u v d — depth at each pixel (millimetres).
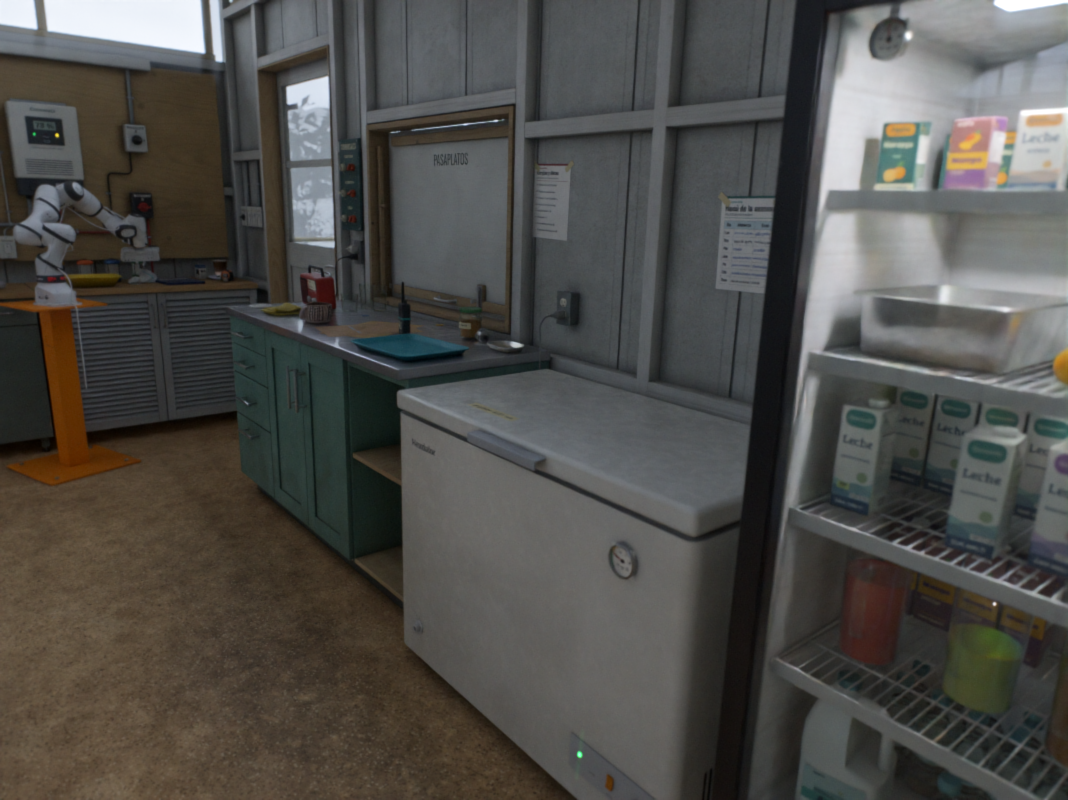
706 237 2119
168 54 4516
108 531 3193
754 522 1298
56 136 4135
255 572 2879
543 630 1776
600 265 2460
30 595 2671
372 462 2583
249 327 3280
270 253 4580
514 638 1877
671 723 1487
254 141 4650
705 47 2036
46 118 4090
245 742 1980
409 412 2136
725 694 1402
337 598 2708
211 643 2414
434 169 3217
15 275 4317
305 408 2908
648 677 1517
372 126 3377
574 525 1634
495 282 2992
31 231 3591
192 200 4750
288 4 4009
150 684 2204
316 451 2902
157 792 1807
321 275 3352
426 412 2055
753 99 1890
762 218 1971
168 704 2120
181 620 2540
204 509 3445
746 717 1376
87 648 2370
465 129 2978
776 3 1861
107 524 3261
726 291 2091
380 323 3073
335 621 2560
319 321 3027
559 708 1769
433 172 3227
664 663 1476
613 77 2306
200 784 1835
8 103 3978
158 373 4380
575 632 1682
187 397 4518
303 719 2074
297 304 3581
